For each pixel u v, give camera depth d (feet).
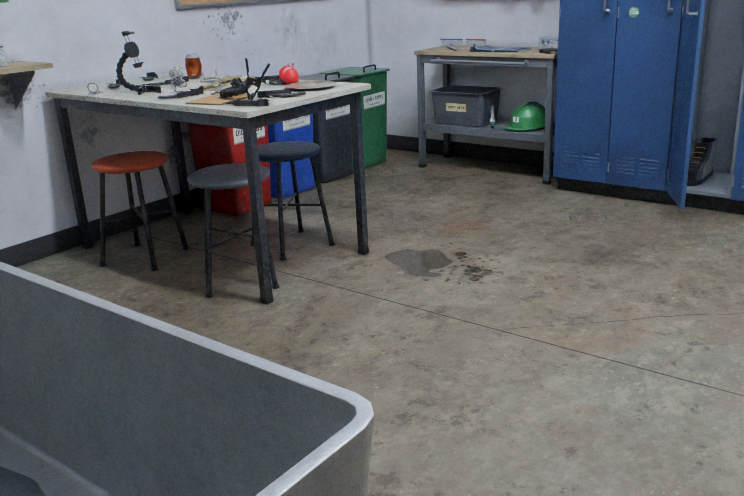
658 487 5.651
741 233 10.794
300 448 1.816
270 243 11.275
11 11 10.125
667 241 10.617
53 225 11.160
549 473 5.864
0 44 9.486
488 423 6.547
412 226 11.741
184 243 11.140
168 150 12.630
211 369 1.967
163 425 2.165
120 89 10.478
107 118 11.588
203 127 12.378
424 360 7.662
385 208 12.709
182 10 12.375
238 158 12.407
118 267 10.592
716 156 12.736
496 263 10.107
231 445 1.984
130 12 11.597
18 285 2.527
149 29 11.925
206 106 8.694
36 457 2.670
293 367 7.643
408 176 14.651
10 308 2.600
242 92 8.912
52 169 10.995
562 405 6.765
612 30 11.785
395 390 7.134
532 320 8.423
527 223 11.635
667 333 7.987
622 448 6.125
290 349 8.018
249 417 1.912
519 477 5.833
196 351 1.991
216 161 12.464
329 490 1.529
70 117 11.085
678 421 6.450
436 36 15.464
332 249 10.908
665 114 11.678
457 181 14.144
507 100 14.919
